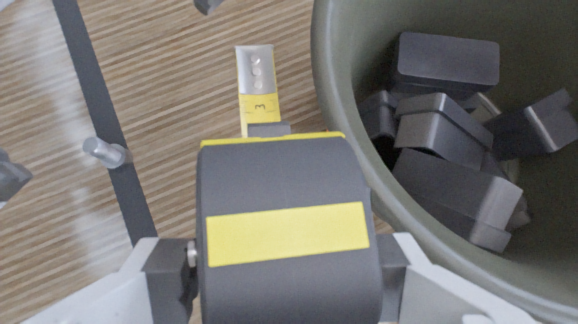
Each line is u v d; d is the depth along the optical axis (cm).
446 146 30.5
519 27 35.2
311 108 44.2
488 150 34.3
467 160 32.5
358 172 8.0
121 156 40.5
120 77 45.3
